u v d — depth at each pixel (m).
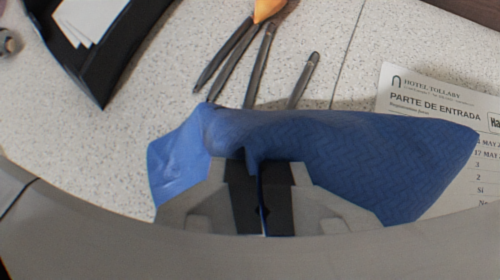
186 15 0.235
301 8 0.334
